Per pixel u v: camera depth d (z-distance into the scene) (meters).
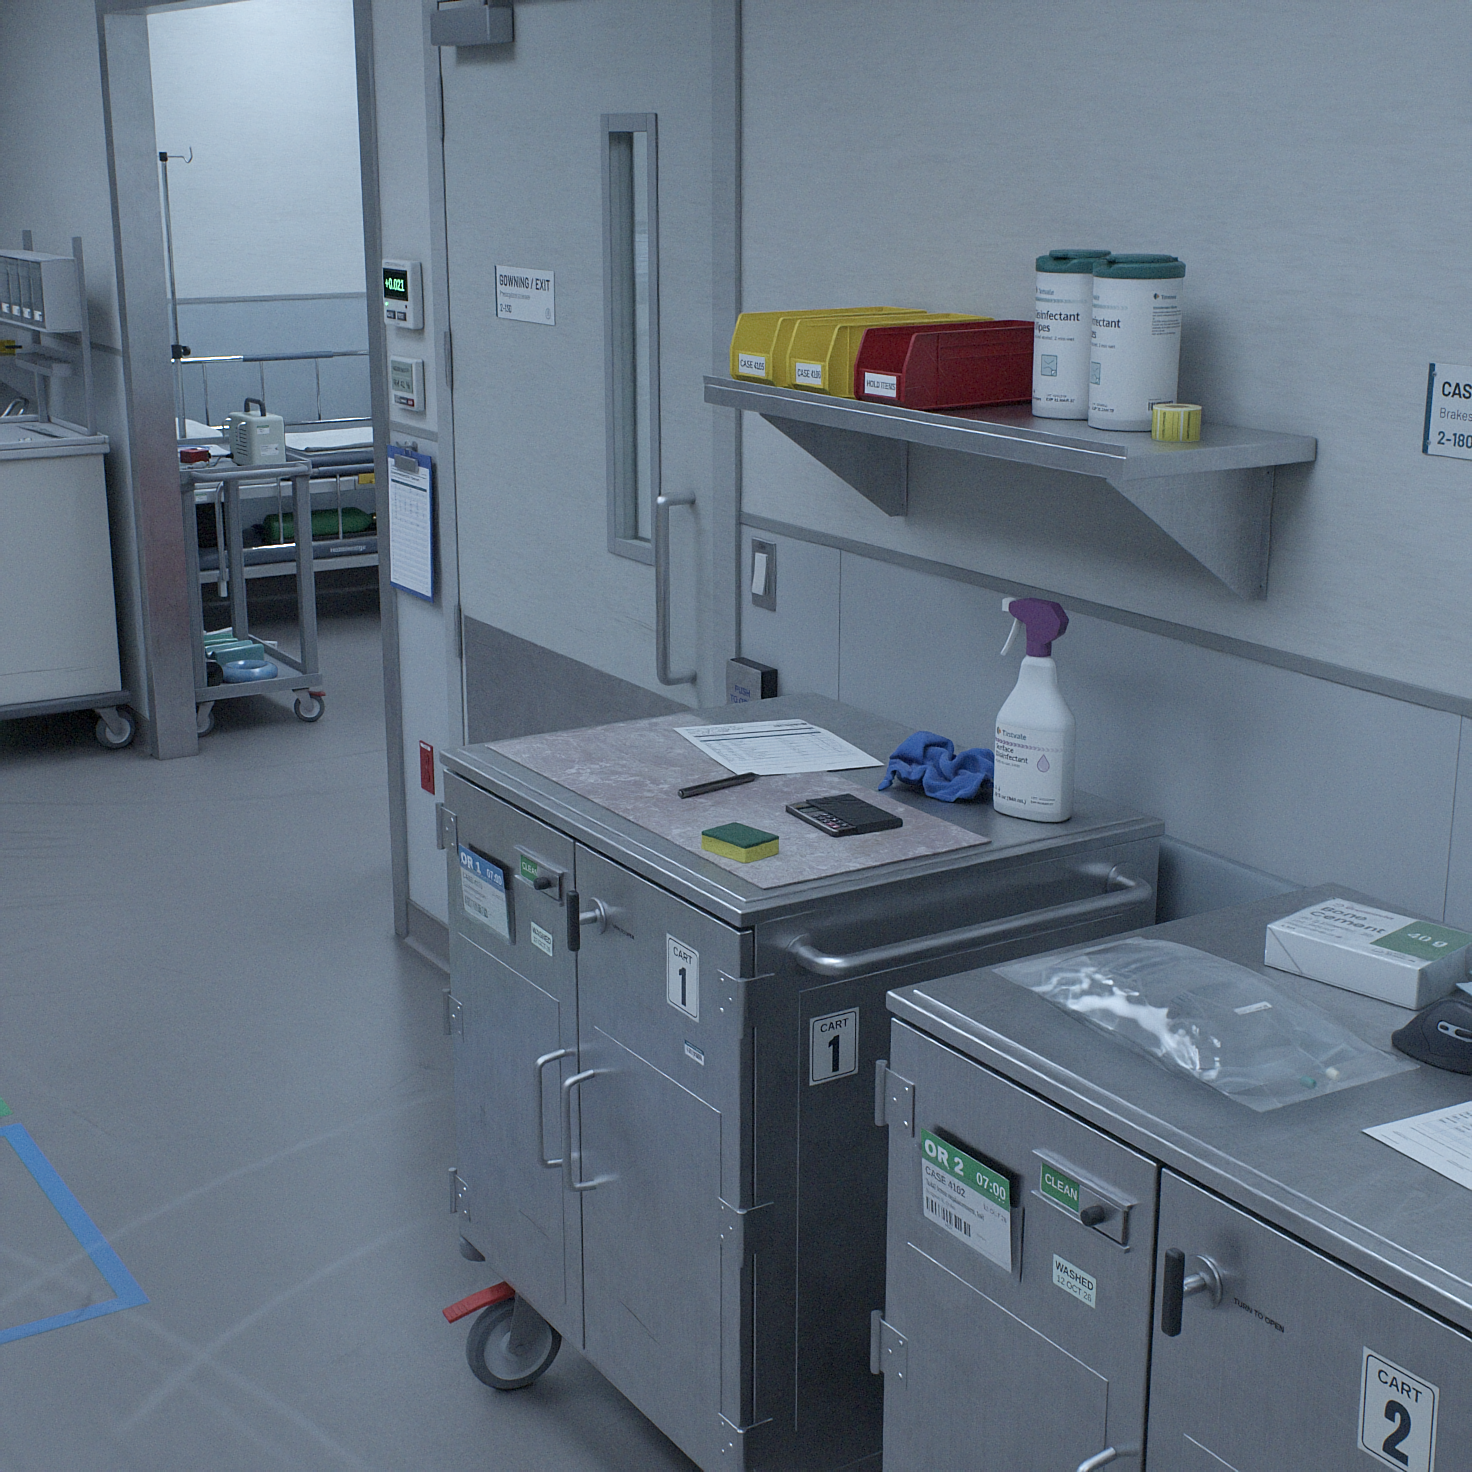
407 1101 4.328
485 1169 3.200
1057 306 2.709
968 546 3.173
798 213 3.420
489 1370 3.297
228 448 7.391
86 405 6.533
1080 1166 2.014
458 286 4.470
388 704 5.091
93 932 5.251
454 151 4.397
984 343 2.841
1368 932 2.269
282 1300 3.588
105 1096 4.352
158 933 5.245
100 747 6.850
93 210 6.514
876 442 3.243
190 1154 4.103
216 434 8.157
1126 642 2.912
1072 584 2.990
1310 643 2.636
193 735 6.745
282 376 8.899
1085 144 2.847
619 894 2.720
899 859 2.629
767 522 3.615
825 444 3.195
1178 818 2.875
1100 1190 1.984
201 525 8.289
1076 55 2.838
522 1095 3.051
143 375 6.416
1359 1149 1.882
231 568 7.545
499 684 4.568
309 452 8.326
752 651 3.716
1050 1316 2.086
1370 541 2.535
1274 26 2.550
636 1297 2.835
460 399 4.537
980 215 3.046
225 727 7.085
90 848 5.873
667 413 3.831
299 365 8.927
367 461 8.357
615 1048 2.786
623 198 3.912
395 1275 3.666
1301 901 2.495
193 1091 4.374
